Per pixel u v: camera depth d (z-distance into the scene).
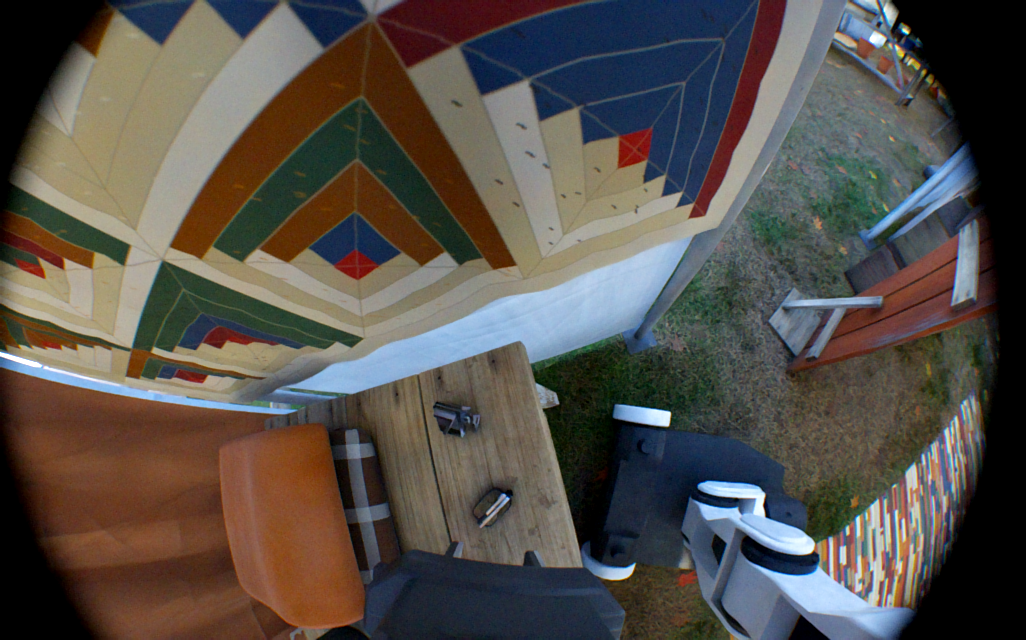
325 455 0.262
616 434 0.816
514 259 0.228
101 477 0.132
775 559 0.191
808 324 0.692
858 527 0.354
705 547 0.409
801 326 0.705
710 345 0.854
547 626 0.060
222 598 0.222
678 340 0.906
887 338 0.266
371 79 0.079
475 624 0.059
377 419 0.378
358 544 0.273
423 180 0.139
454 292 0.263
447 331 0.542
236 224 0.110
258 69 0.055
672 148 0.139
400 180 0.136
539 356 0.966
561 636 0.054
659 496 0.654
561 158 0.136
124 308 0.113
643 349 0.947
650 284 0.583
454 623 0.058
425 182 0.141
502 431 0.315
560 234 0.203
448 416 0.301
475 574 0.090
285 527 0.202
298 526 0.207
